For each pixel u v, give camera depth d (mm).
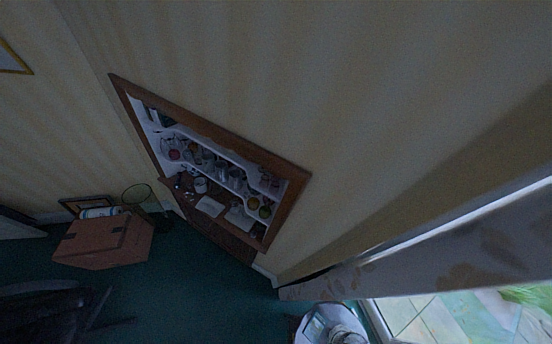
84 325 691
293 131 366
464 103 194
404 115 240
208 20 289
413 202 303
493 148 192
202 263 1443
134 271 1240
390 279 398
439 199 259
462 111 200
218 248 1585
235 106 399
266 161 453
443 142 234
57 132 800
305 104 312
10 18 470
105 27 439
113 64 548
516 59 149
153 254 1376
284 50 266
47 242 1185
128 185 1289
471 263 247
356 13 193
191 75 401
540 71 145
